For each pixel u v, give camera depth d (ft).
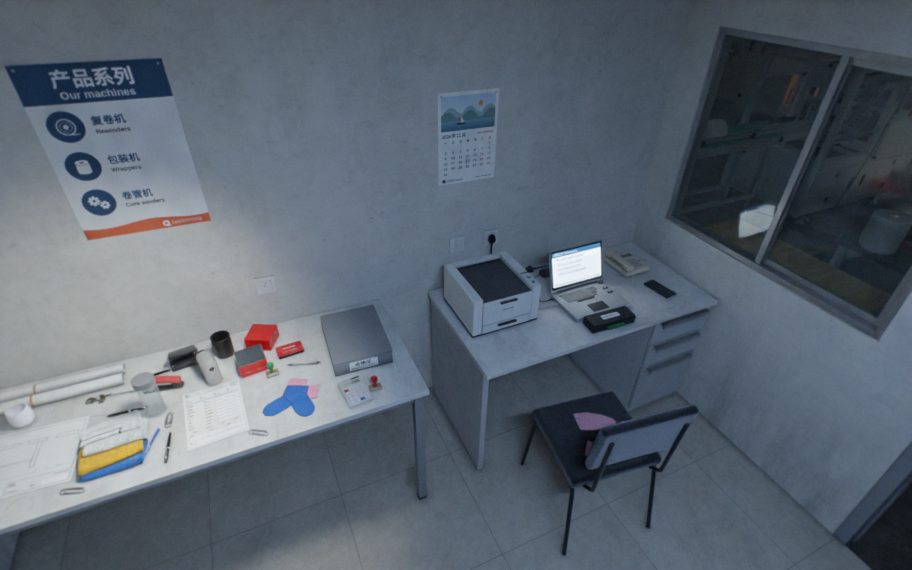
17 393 6.250
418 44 6.435
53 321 6.325
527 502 8.108
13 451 5.698
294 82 6.047
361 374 6.854
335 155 6.745
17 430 5.943
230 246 6.793
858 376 6.894
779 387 8.054
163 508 7.866
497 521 7.828
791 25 6.640
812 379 7.513
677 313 8.352
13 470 5.497
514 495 8.205
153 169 5.888
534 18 6.919
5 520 5.034
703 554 7.481
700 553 7.493
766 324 8.006
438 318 8.607
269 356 7.103
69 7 4.838
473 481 8.400
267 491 8.152
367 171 7.066
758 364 8.314
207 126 5.898
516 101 7.492
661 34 7.971
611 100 8.245
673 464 8.777
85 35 4.998
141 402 6.346
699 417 9.677
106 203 5.866
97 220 5.921
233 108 5.914
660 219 9.559
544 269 9.200
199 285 6.899
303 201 6.897
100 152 5.572
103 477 5.459
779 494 8.343
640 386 9.232
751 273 8.041
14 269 5.829
